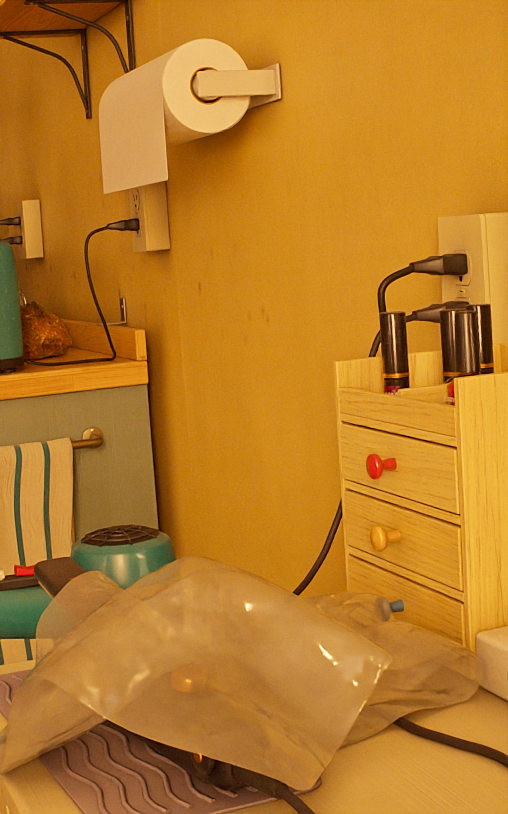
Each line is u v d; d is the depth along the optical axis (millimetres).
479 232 1055
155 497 2018
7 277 1925
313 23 1383
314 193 1431
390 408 895
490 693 816
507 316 1066
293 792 686
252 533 1726
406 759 723
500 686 800
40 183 2670
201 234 1786
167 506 2071
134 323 2132
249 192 1607
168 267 1936
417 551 879
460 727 764
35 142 2678
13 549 1882
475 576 826
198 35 1714
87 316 2416
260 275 1603
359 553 964
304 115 1432
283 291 1542
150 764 732
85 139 2304
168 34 1827
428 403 847
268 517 1666
